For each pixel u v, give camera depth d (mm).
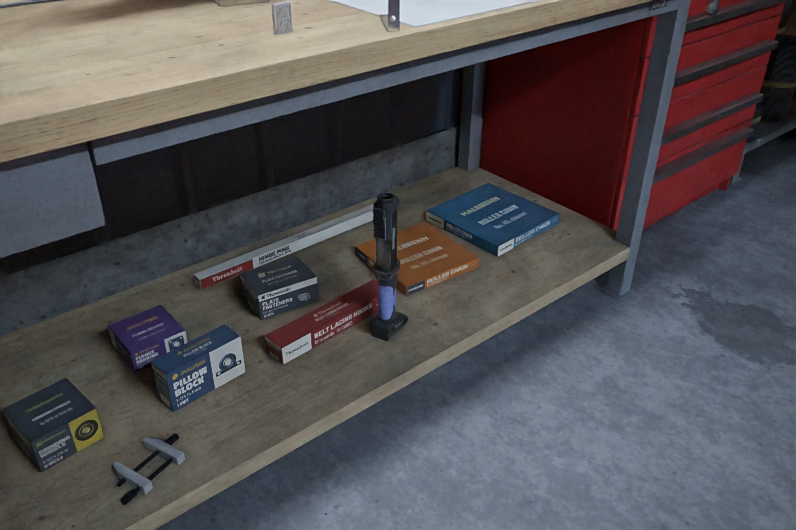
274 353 1590
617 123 2061
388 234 1513
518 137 2369
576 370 1837
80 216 946
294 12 1231
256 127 1909
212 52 1032
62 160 902
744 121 2512
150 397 1491
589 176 2202
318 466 1564
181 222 1867
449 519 1452
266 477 1537
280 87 1017
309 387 1521
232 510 1465
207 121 1009
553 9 1328
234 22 1172
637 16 1579
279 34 1114
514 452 1603
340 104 2065
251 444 1385
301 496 1496
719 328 1990
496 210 2115
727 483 1536
